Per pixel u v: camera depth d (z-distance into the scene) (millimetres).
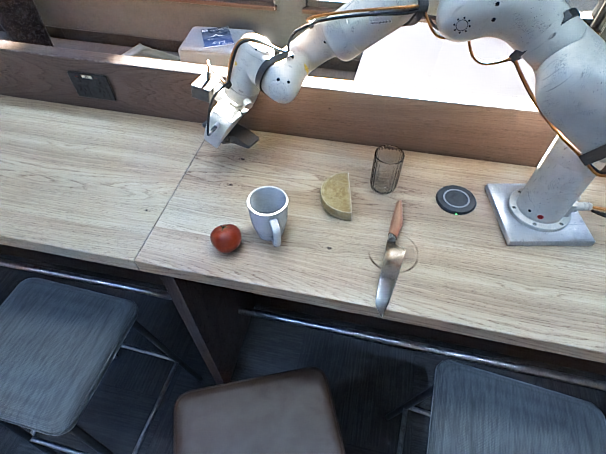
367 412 1629
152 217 907
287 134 1089
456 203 911
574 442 886
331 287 786
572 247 840
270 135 1087
